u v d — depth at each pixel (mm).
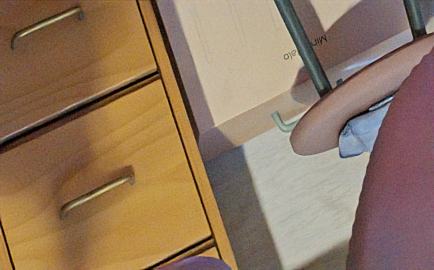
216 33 1842
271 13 1870
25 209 1460
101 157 1505
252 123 1915
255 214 2026
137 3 1601
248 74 1832
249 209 2026
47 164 1485
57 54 1534
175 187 1517
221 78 1821
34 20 1541
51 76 1523
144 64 1559
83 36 1551
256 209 2029
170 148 1531
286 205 2044
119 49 1557
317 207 2057
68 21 1552
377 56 1969
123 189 1499
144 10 1583
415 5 1571
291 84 1842
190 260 100
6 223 1448
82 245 1463
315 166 2080
